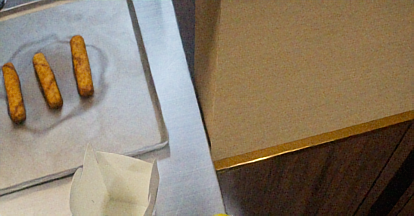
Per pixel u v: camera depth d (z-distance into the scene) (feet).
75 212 2.107
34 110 2.731
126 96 2.795
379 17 2.231
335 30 2.221
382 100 2.864
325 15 2.120
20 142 2.637
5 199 2.497
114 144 2.655
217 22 2.024
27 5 3.036
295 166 3.113
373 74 2.608
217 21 2.021
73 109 2.744
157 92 2.762
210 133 2.678
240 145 2.810
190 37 7.119
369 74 2.597
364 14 2.185
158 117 2.733
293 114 2.703
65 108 2.745
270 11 2.008
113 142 2.660
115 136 2.677
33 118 2.708
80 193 2.153
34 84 2.810
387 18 2.253
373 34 2.323
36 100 2.762
